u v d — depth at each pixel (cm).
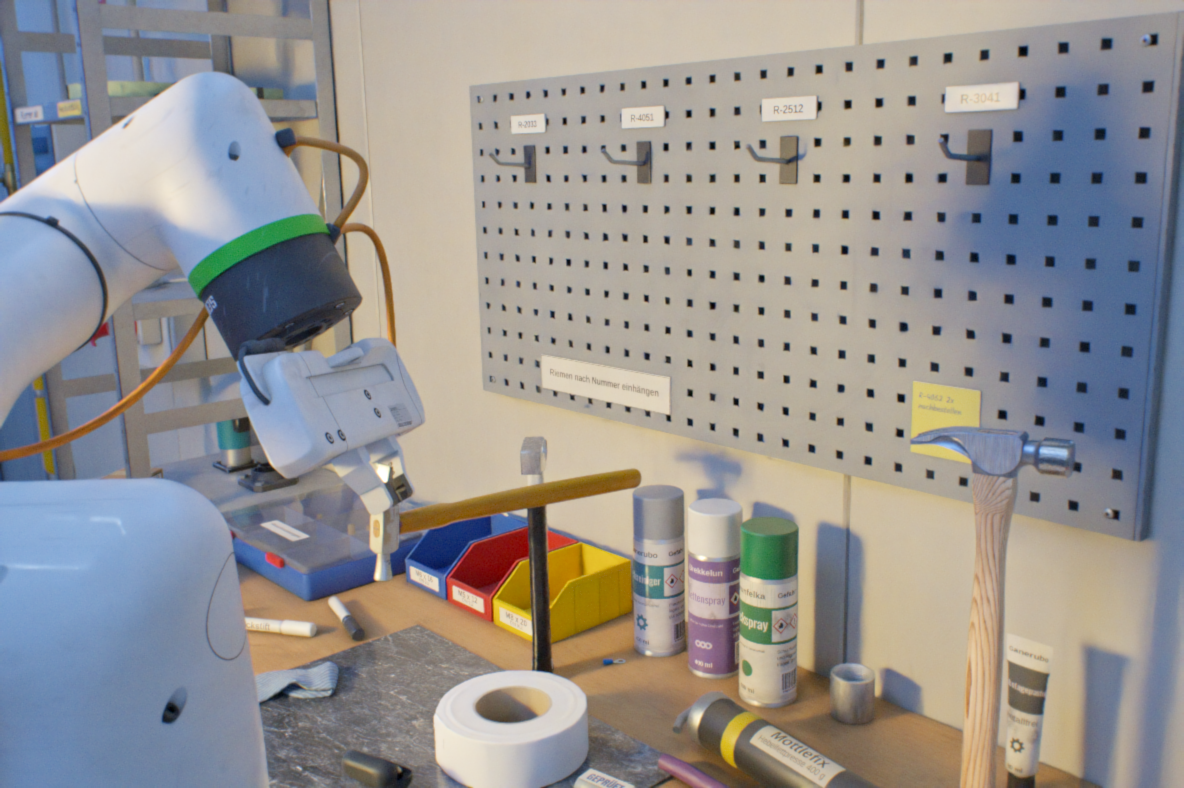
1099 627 106.1
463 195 171.2
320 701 127.6
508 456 173.4
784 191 123.2
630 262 143.3
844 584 128.5
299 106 190.2
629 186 141.2
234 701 44.5
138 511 41.3
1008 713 105.7
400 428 82.1
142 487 42.7
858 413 120.6
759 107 124.0
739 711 112.3
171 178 74.2
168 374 222.8
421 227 181.2
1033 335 104.4
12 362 63.9
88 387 212.7
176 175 74.1
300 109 190.4
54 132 283.2
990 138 104.2
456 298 177.0
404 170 182.2
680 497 134.8
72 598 39.2
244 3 214.2
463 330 177.0
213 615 42.6
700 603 130.3
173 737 42.0
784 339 126.6
